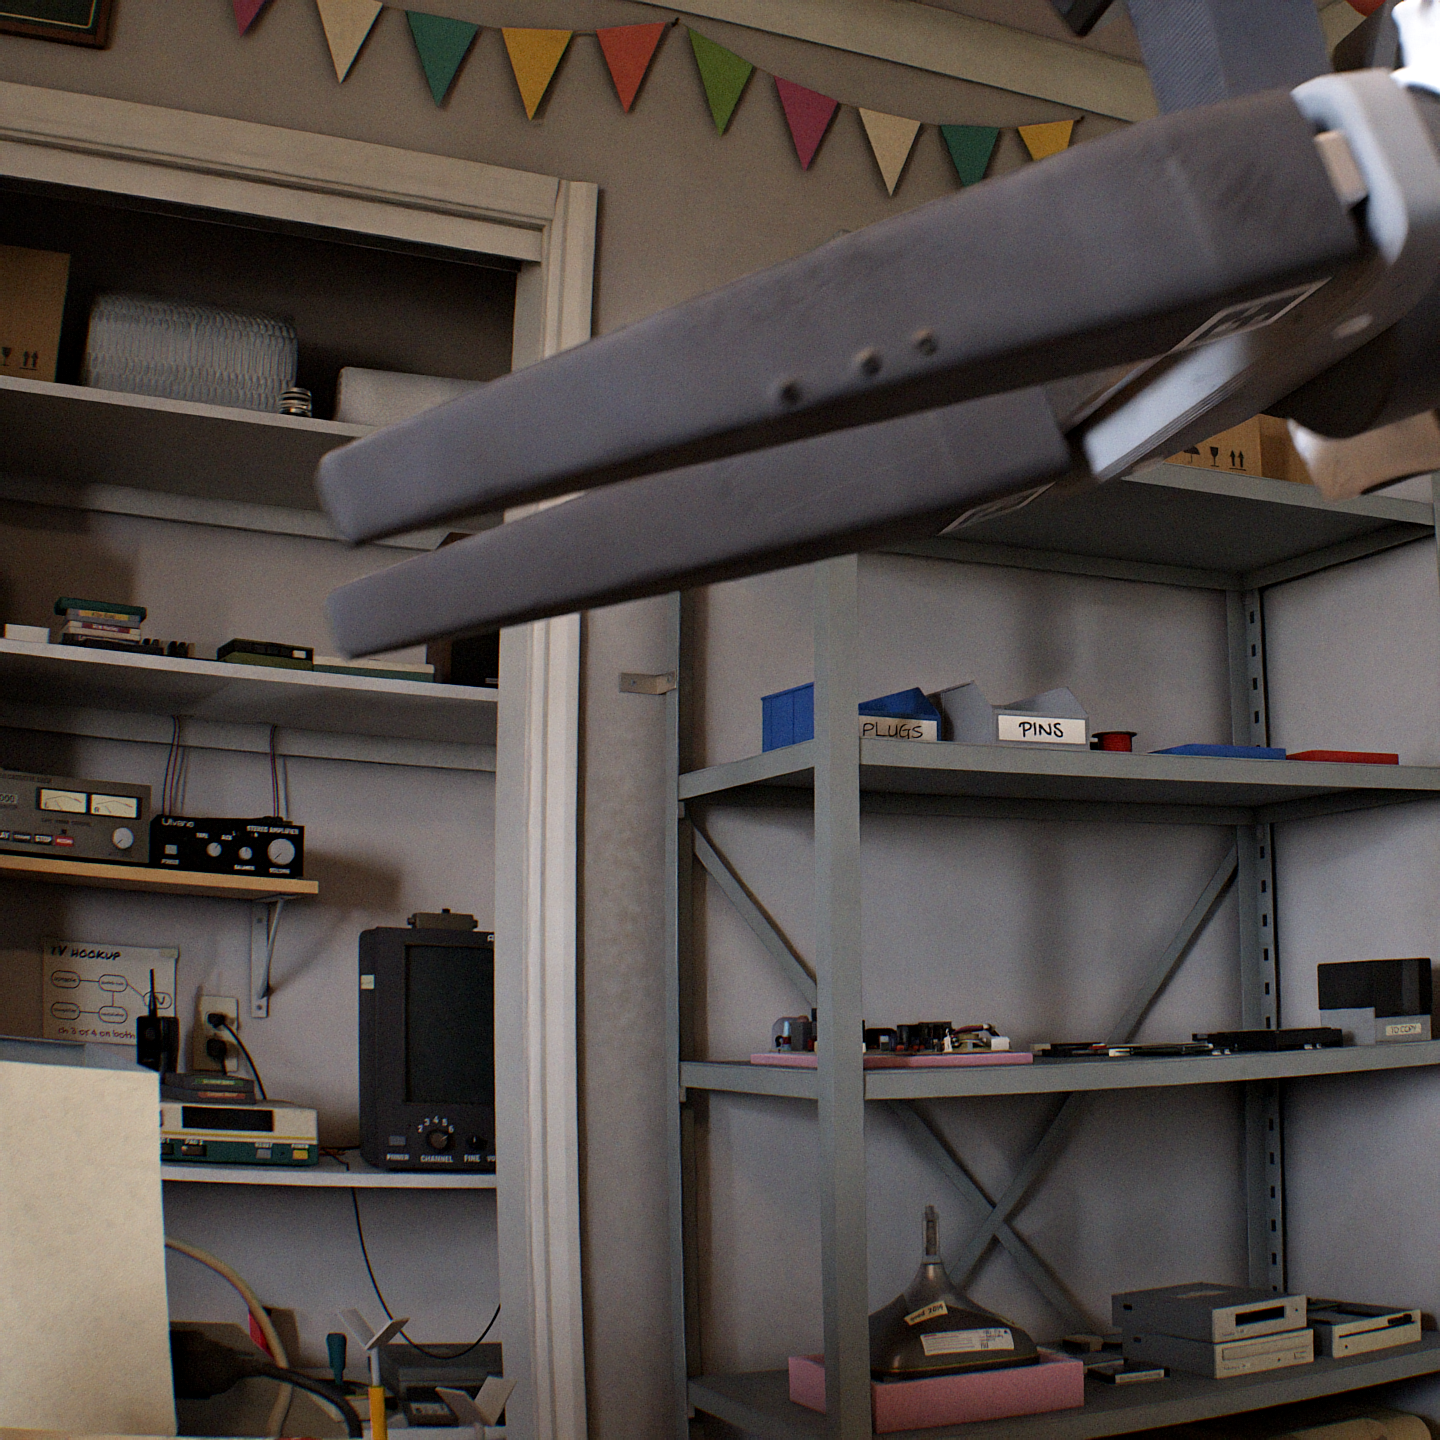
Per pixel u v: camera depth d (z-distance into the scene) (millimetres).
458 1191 2879
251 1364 743
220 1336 1027
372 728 2908
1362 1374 2192
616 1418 2177
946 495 346
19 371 2429
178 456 2702
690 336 238
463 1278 2843
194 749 2836
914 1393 1937
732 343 239
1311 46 333
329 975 2863
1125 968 2719
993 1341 2035
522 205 2498
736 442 243
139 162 2258
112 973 2676
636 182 2607
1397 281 273
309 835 2902
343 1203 2777
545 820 2325
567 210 2533
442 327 3220
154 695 2619
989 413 352
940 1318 2037
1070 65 3017
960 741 2248
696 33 2696
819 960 1991
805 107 2763
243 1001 2779
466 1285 2843
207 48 2321
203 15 2326
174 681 2501
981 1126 2541
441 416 233
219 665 2455
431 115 2469
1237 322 267
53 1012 2610
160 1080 2539
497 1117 2314
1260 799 2760
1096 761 2202
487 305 3273
